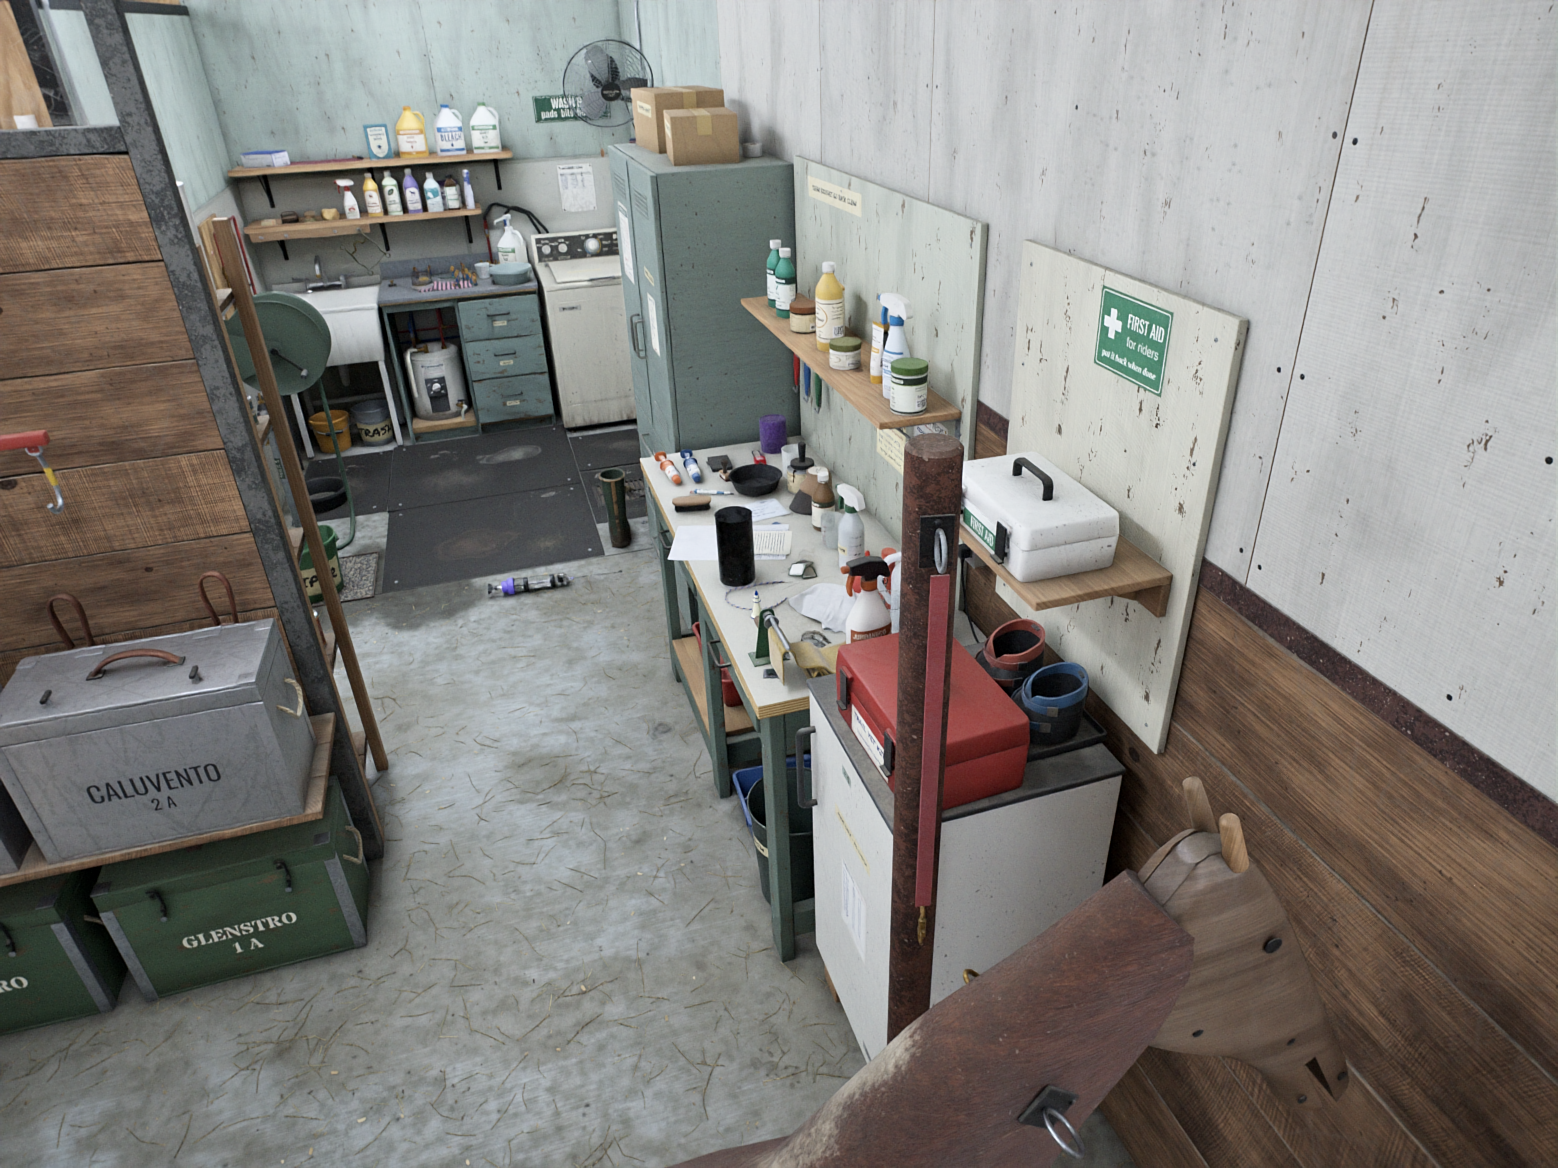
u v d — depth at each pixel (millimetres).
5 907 2396
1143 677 1808
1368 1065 1449
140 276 2162
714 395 3520
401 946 2770
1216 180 1440
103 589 2438
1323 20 1216
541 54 5819
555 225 6275
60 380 2204
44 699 2130
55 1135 2299
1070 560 1656
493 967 2703
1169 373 1589
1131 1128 2179
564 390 6044
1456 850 1239
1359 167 1204
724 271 3328
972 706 1788
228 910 2571
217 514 2443
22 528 2316
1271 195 1346
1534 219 1014
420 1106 2351
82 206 2070
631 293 3933
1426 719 1244
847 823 2034
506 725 3645
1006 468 1819
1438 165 1105
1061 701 1880
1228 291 1457
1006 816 1819
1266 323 1396
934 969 1967
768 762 2381
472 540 4933
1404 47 1119
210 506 2429
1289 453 1397
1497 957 1207
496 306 5845
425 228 6047
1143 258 1632
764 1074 2410
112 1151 2264
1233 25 1356
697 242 3256
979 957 1996
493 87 5819
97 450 2293
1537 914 1145
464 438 6145
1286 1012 1135
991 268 2124
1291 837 1529
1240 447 1491
